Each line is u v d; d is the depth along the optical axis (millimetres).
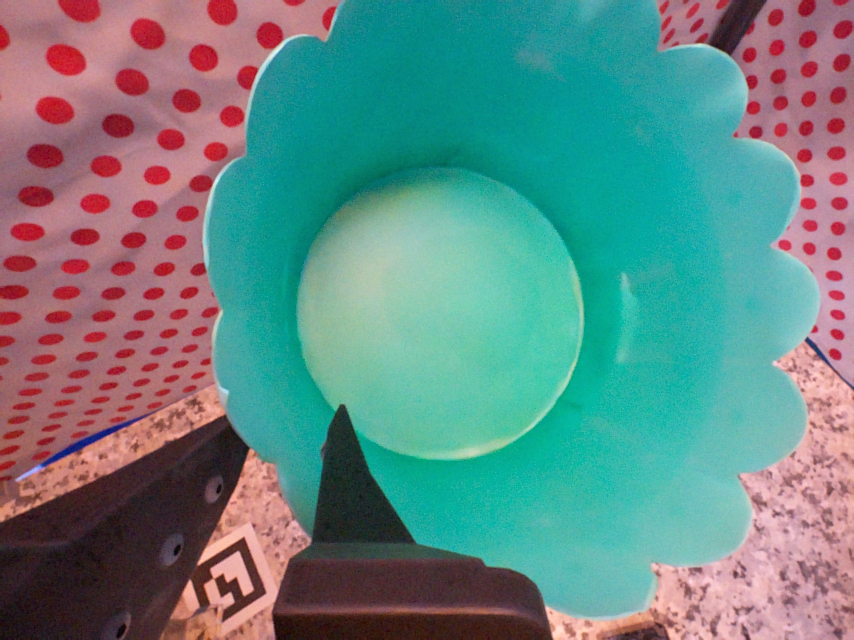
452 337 238
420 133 211
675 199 185
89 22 207
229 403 99
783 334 149
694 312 184
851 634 432
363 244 231
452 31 154
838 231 479
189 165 292
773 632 431
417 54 159
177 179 296
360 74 150
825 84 432
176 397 506
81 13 203
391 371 229
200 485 98
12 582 59
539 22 155
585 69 169
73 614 68
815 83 440
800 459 502
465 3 144
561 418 235
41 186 249
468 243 245
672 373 188
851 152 435
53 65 212
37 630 63
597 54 162
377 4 128
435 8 142
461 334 239
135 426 499
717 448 154
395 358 230
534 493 187
